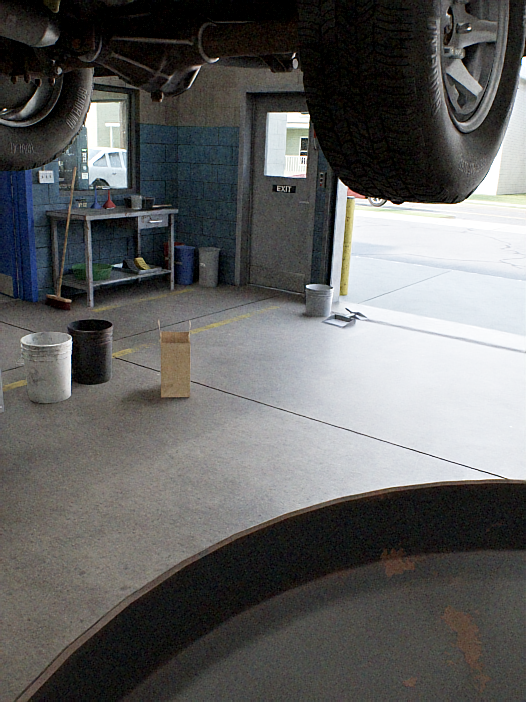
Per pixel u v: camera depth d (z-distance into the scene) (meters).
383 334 5.531
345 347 5.110
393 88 1.131
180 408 3.776
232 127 6.795
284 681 0.220
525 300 7.180
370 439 3.465
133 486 2.882
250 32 1.629
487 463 3.236
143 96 6.724
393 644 0.242
